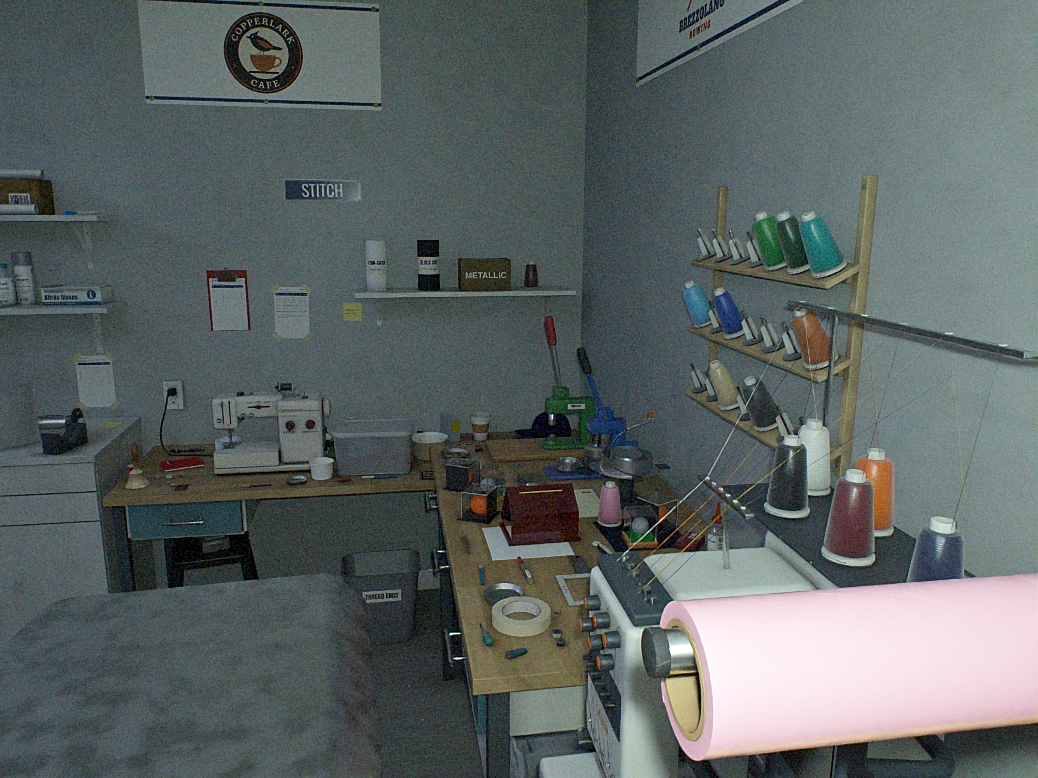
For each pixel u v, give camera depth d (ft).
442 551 7.113
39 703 3.989
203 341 10.750
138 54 9.892
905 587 1.367
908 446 4.300
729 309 5.872
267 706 3.970
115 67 9.882
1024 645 1.282
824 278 4.651
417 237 10.913
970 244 3.796
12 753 3.621
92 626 4.730
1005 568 3.641
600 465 7.401
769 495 3.795
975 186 3.752
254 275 10.675
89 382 10.622
